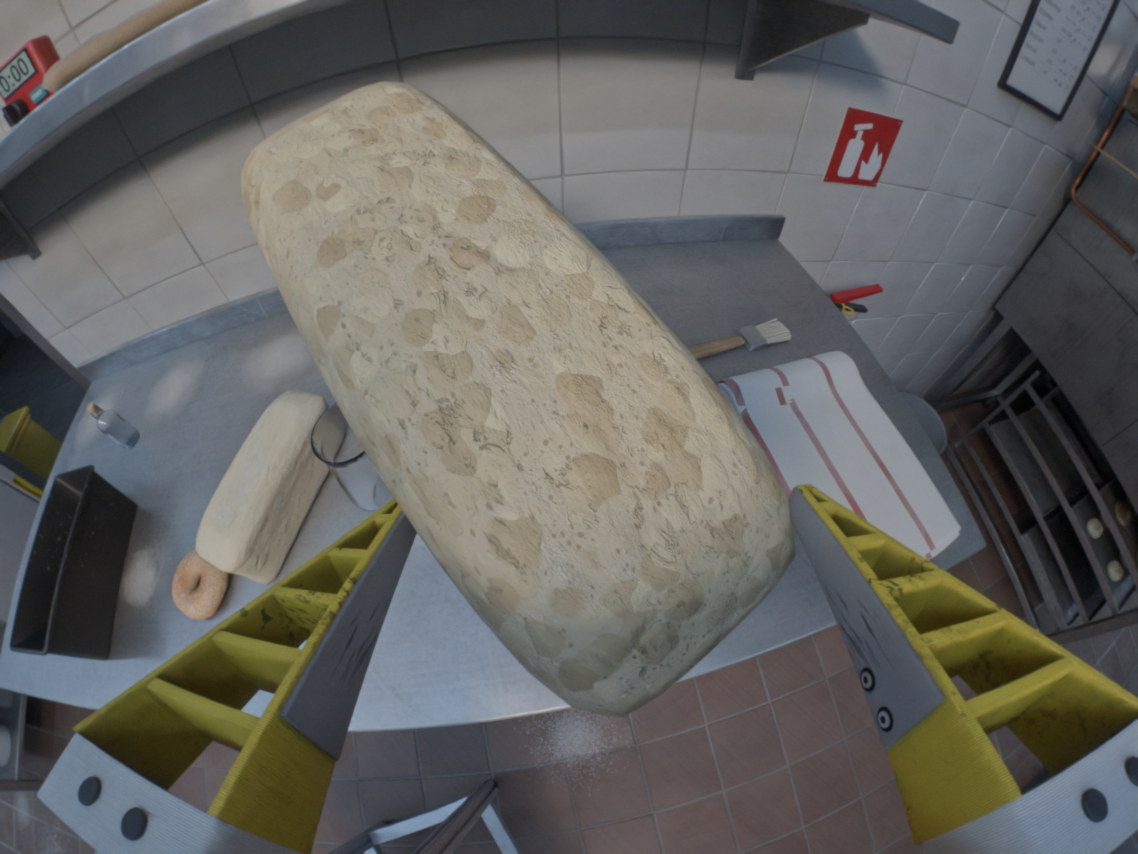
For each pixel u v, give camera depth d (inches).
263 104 14.12
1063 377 30.42
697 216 25.59
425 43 14.30
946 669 2.01
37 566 10.80
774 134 21.05
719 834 31.60
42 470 39.76
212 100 12.83
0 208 9.86
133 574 14.35
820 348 21.44
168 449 18.51
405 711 12.36
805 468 17.03
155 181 14.59
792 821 31.40
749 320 22.60
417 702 12.56
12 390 74.59
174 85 11.31
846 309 29.93
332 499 16.93
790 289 24.36
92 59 5.05
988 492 51.51
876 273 32.94
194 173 15.34
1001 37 13.06
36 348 86.25
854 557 2.59
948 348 47.80
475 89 16.84
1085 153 19.60
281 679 2.20
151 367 22.54
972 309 40.44
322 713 2.00
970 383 60.66
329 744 1.98
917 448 17.69
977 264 33.25
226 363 22.07
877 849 27.48
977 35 13.47
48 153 9.91
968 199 25.77
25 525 24.67
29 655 10.79
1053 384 64.45
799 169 23.32
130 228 15.85
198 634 13.20
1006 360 56.26
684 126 20.32
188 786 30.71
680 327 22.23
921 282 34.82
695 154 21.94
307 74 13.77
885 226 28.15
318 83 14.34
